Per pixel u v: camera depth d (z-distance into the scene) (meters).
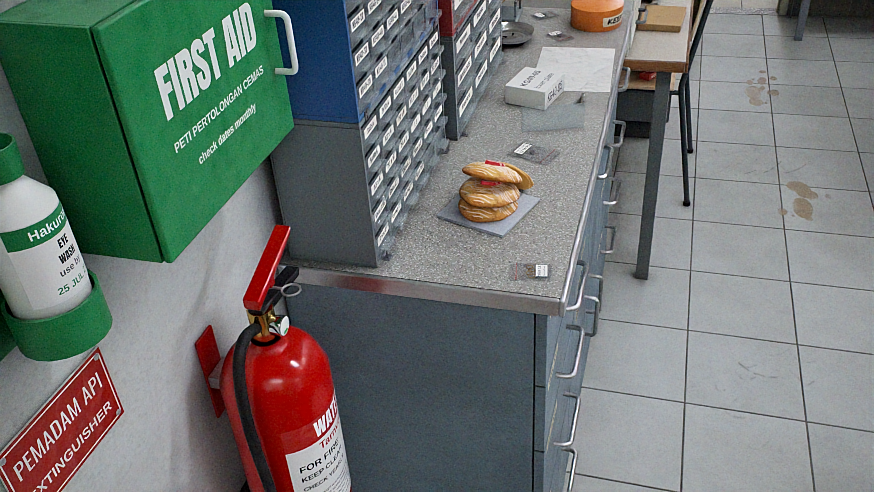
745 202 2.979
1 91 0.727
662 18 2.401
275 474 1.108
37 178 0.779
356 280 1.251
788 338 2.386
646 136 3.408
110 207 0.787
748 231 2.830
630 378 2.288
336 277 1.259
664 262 2.714
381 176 1.229
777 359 2.319
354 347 1.346
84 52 0.690
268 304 1.034
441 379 1.334
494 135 1.592
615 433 2.130
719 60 4.010
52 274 0.699
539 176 1.456
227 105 0.879
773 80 3.792
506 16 2.076
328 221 1.230
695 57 4.057
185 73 0.796
